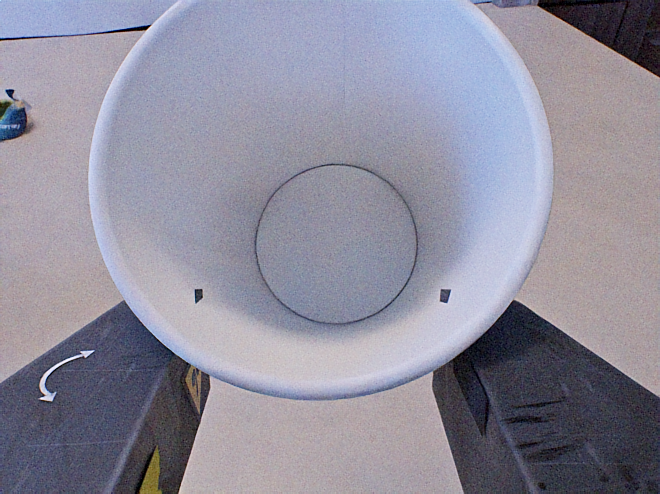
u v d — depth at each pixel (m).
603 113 0.537
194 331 0.095
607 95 0.568
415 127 0.139
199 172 0.132
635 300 0.345
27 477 0.067
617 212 0.415
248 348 0.103
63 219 0.407
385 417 0.281
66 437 0.074
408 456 0.265
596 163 0.467
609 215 0.412
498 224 0.105
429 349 0.087
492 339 0.097
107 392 0.083
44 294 0.348
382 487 0.253
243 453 0.266
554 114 0.536
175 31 0.101
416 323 0.115
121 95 0.098
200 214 0.135
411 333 0.108
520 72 0.094
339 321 0.171
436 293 0.125
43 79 0.595
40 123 0.519
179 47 0.105
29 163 0.466
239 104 0.131
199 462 0.262
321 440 0.271
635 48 1.058
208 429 0.276
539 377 0.087
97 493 0.065
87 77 0.599
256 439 0.272
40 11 0.675
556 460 0.071
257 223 0.177
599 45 0.673
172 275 0.108
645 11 1.012
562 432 0.076
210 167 0.136
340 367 0.097
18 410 0.079
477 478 0.088
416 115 0.134
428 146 0.140
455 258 0.127
